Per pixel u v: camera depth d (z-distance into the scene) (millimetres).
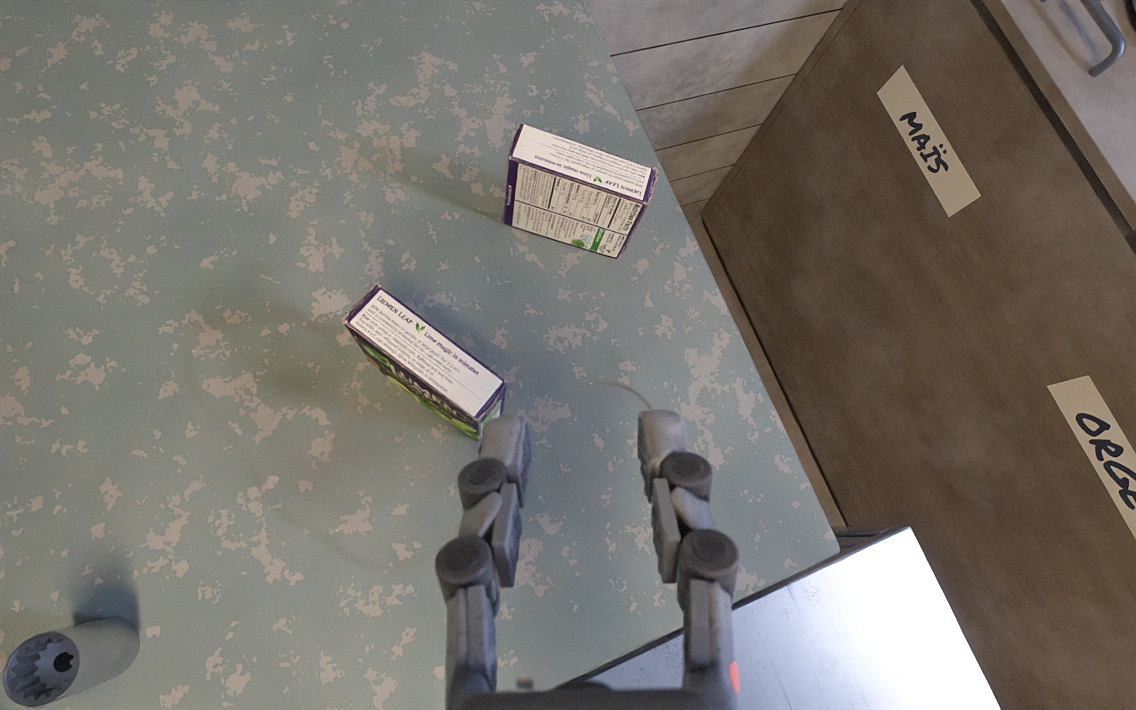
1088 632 744
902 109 756
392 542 329
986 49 639
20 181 355
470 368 290
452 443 349
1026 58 595
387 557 327
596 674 372
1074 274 628
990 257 709
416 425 349
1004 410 756
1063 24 604
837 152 880
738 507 365
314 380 348
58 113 370
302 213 376
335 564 322
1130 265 578
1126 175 556
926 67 709
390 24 427
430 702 310
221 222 366
